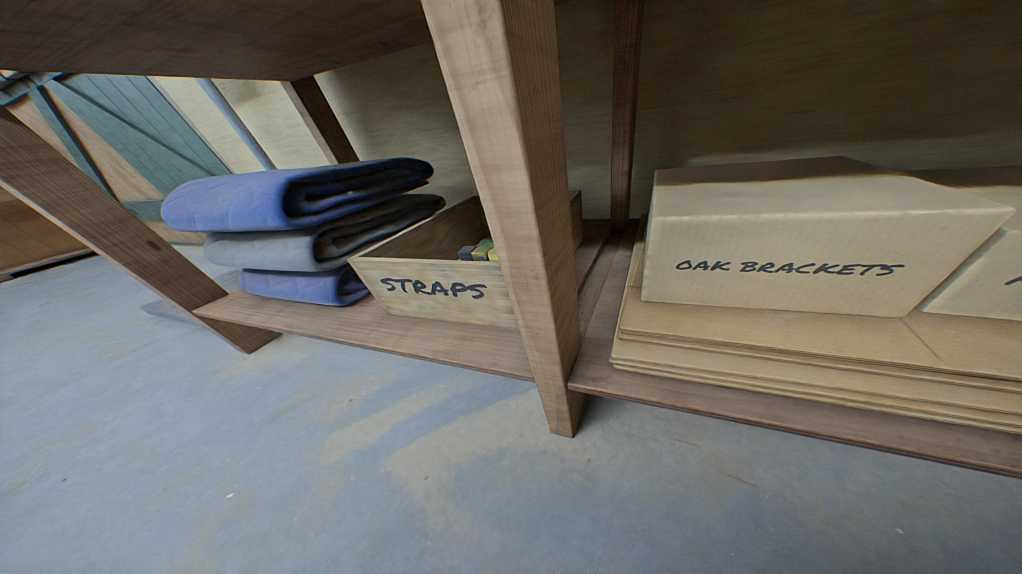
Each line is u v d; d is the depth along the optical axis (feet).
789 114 2.027
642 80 2.147
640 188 2.688
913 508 1.138
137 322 3.474
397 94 2.785
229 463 1.690
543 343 1.001
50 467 1.826
